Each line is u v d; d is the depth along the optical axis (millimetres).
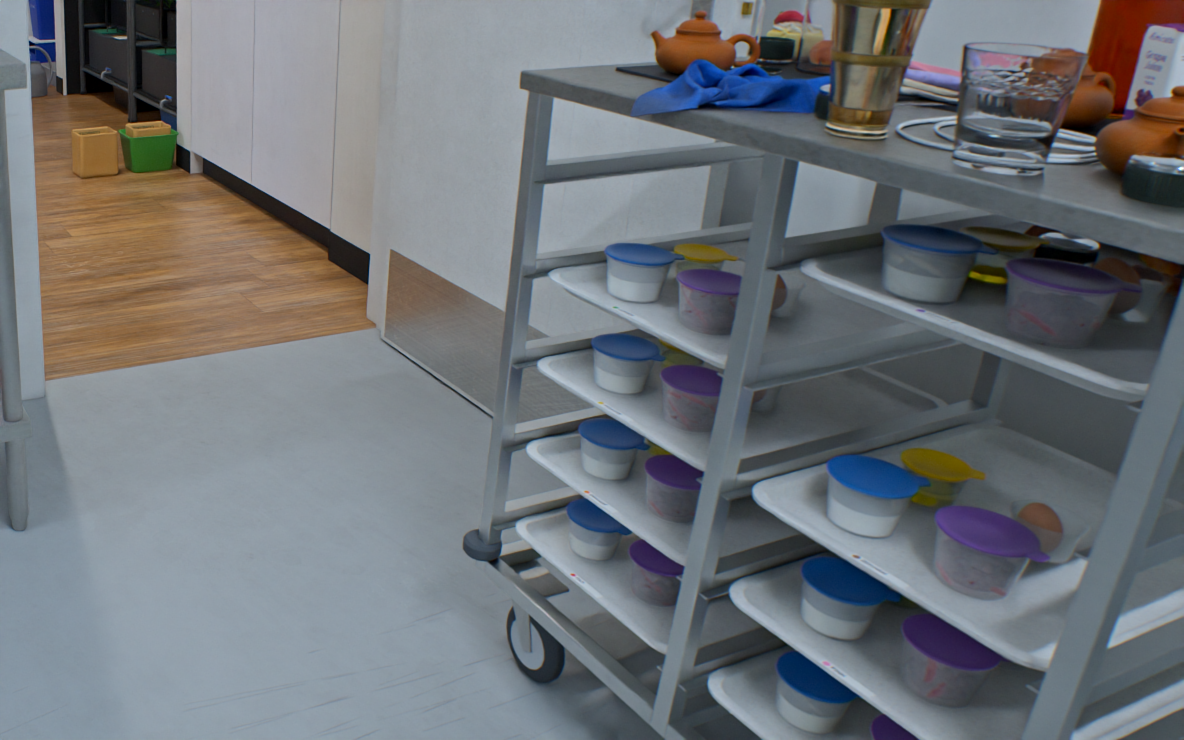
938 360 1563
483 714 1557
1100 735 987
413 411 2491
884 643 1135
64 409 2535
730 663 1284
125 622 1783
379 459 2283
